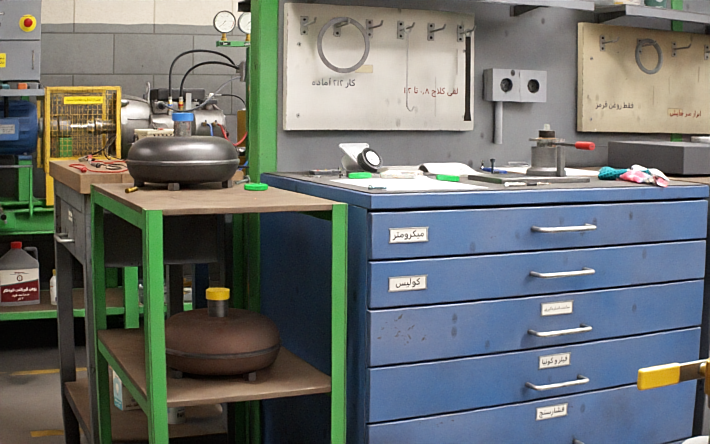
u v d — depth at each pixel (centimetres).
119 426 247.4
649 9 251.4
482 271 190.9
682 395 216.2
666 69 282.3
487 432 194.9
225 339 182.1
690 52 285.8
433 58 250.6
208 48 490.0
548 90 269.7
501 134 262.0
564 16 270.0
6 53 407.9
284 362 200.3
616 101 275.4
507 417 196.5
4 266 407.5
